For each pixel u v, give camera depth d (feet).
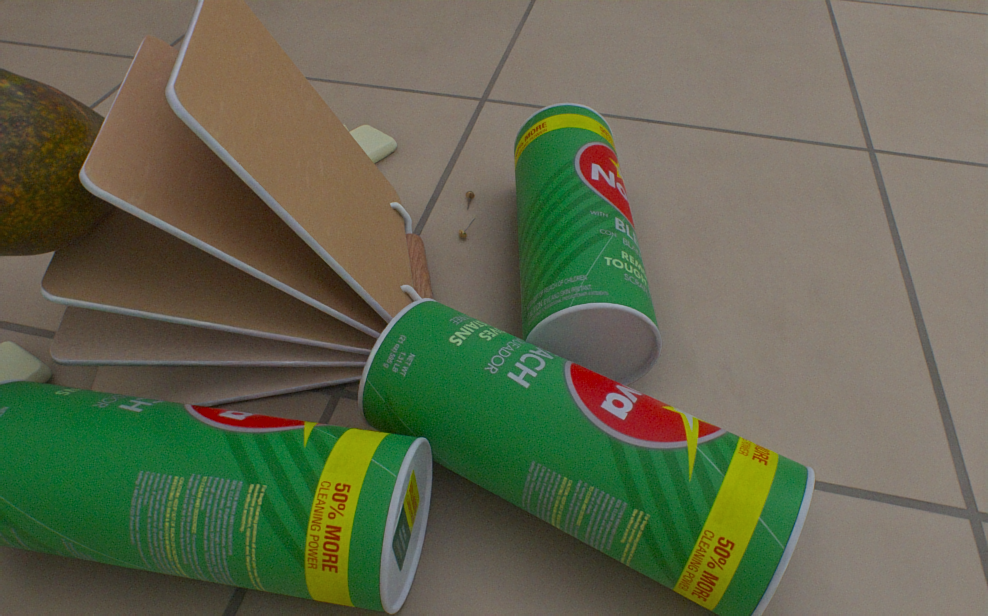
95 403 0.836
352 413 1.078
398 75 1.868
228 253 0.874
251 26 1.032
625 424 0.814
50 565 0.897
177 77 0.741
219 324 0.954
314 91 1.173
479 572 0.901
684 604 0.875
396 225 1.257
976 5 2.292
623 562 0.832
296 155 0.959
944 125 1.731
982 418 1.088
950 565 0.916
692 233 1.406
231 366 1.019
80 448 0.779
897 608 0.874
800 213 1.460
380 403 0.911
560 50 1.991
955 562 0.919
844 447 1.046
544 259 1.060
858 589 0.891
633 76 1.885
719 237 1.398
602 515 0.795
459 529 0.944
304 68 1.891
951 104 1.808
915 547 0.933
